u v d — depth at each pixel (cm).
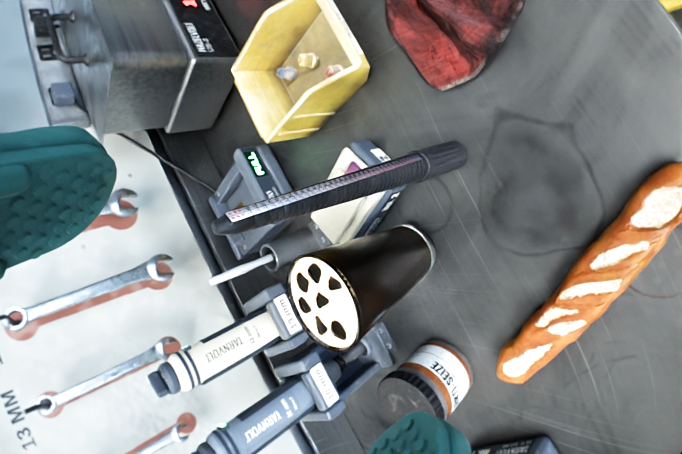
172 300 52.2
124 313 47.8
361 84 39.9
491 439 39.7
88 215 8.0
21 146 5.6
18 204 5.8
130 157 58.5
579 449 32.3
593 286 26.5
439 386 35.5
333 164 46.6
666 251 24.3
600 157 26.3
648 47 22.1
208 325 53.4
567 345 31.4
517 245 32.7
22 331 40.0
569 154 27.8
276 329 42.9
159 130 64.9
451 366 37.8
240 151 50.4
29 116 51.7
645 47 22.3
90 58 45.3
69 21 50.1
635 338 27.1
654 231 22.7
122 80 43.1
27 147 5.7
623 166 25.3
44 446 35.8
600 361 29.5
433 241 39.0
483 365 38.3
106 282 44.6
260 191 49.2
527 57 28.1
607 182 26.3
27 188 5.5
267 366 58.7
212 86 53.0
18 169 5.3
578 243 28.9
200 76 49.7
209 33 49.9
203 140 69.3
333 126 44.9
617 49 23.6
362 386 54.0
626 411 28.5
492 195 33.2
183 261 55.8
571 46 25.7
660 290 25.1
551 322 29.5
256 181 49.5
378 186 25.0
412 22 31.6
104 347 44.6
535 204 30.7
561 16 25.5
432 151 30.3
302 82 46.0
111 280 45.1
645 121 23.5
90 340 44.0
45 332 41.4
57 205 6.9
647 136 23.7
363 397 54.5
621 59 23.6
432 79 32.8
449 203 36.5
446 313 40.1
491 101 31.1
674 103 21.9
